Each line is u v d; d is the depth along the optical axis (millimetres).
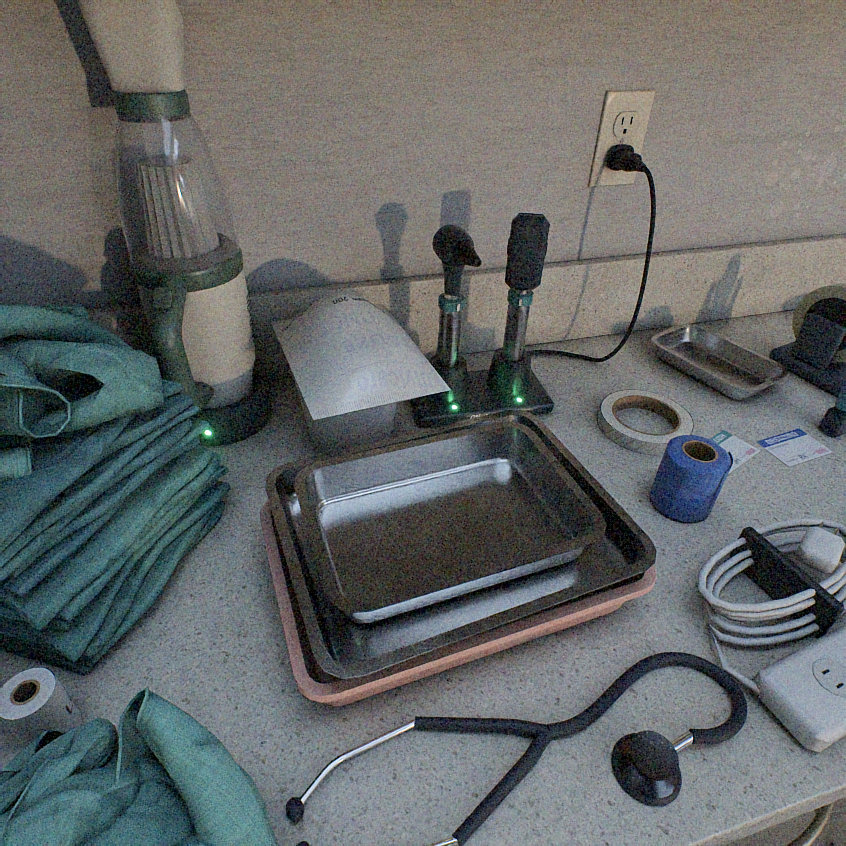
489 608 465
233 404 686
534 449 562
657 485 623
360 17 606
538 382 787
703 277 921
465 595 474
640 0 673
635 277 882
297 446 700
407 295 789
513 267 676
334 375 563
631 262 864
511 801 407
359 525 524
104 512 459
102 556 454
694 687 476
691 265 899
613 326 927
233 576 549
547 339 904
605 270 859
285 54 606
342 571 484
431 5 617
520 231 650
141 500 494
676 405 756
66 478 420
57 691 407
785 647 507
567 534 519
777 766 430
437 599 454
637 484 664
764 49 750
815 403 801
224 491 595
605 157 771
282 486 542
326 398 553
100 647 461
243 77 607
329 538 512
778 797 413
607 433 728
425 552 502
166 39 487
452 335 705
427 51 642
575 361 870
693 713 459
